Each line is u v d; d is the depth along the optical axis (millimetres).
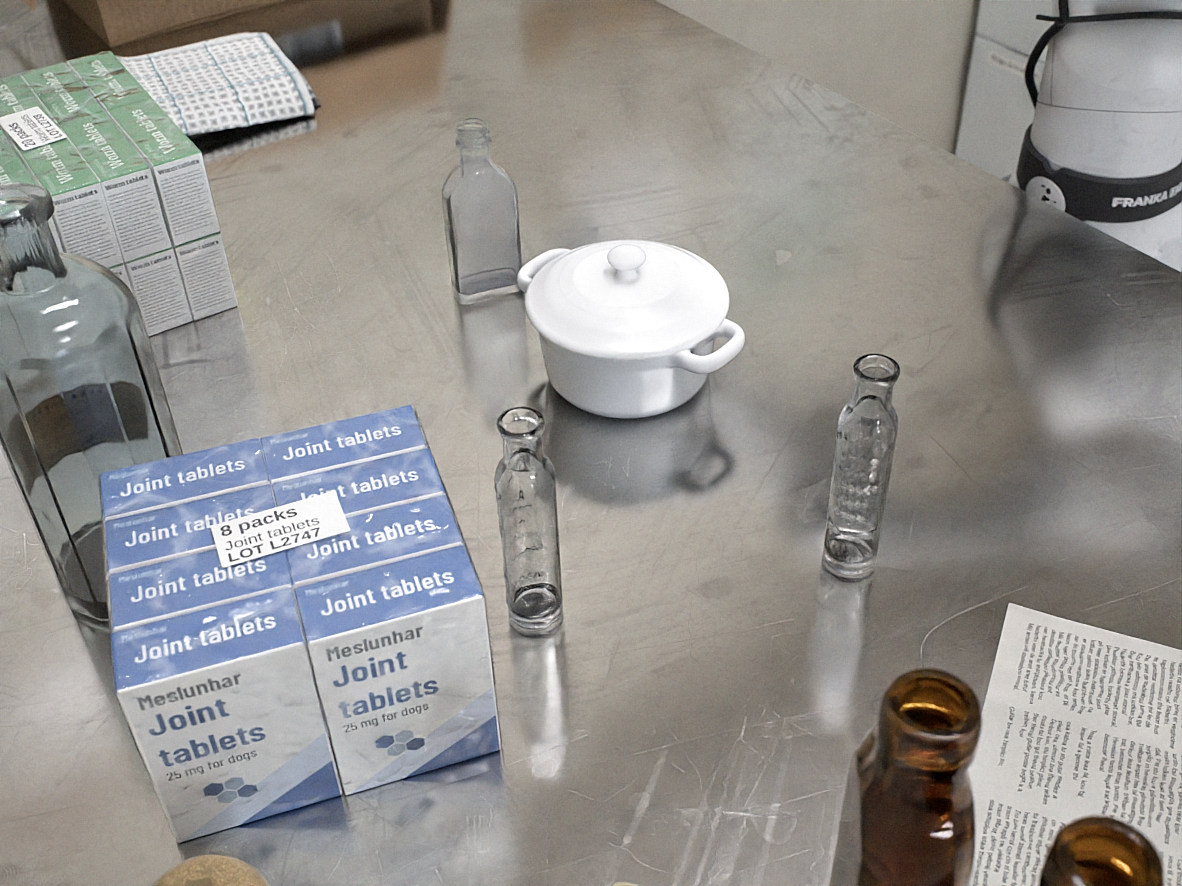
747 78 1026
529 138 960
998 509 654
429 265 835
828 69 2108
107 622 611
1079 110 929
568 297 691
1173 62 897
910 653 585
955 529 644
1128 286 798
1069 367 739
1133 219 962
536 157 938
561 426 711
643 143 950
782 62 2040
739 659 585
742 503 662
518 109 995
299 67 1061
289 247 855
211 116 962
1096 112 922
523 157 939
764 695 570
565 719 563
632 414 705
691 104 995
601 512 659
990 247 835
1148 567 622
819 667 581
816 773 539
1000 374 736
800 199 885
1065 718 556
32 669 591
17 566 640
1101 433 696
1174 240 989
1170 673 573
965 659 582
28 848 521
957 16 2223
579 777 540
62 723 567
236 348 772
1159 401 715
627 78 1031
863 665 581
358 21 1128
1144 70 897
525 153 943
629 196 894
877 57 2161
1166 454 682
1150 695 564
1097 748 544
